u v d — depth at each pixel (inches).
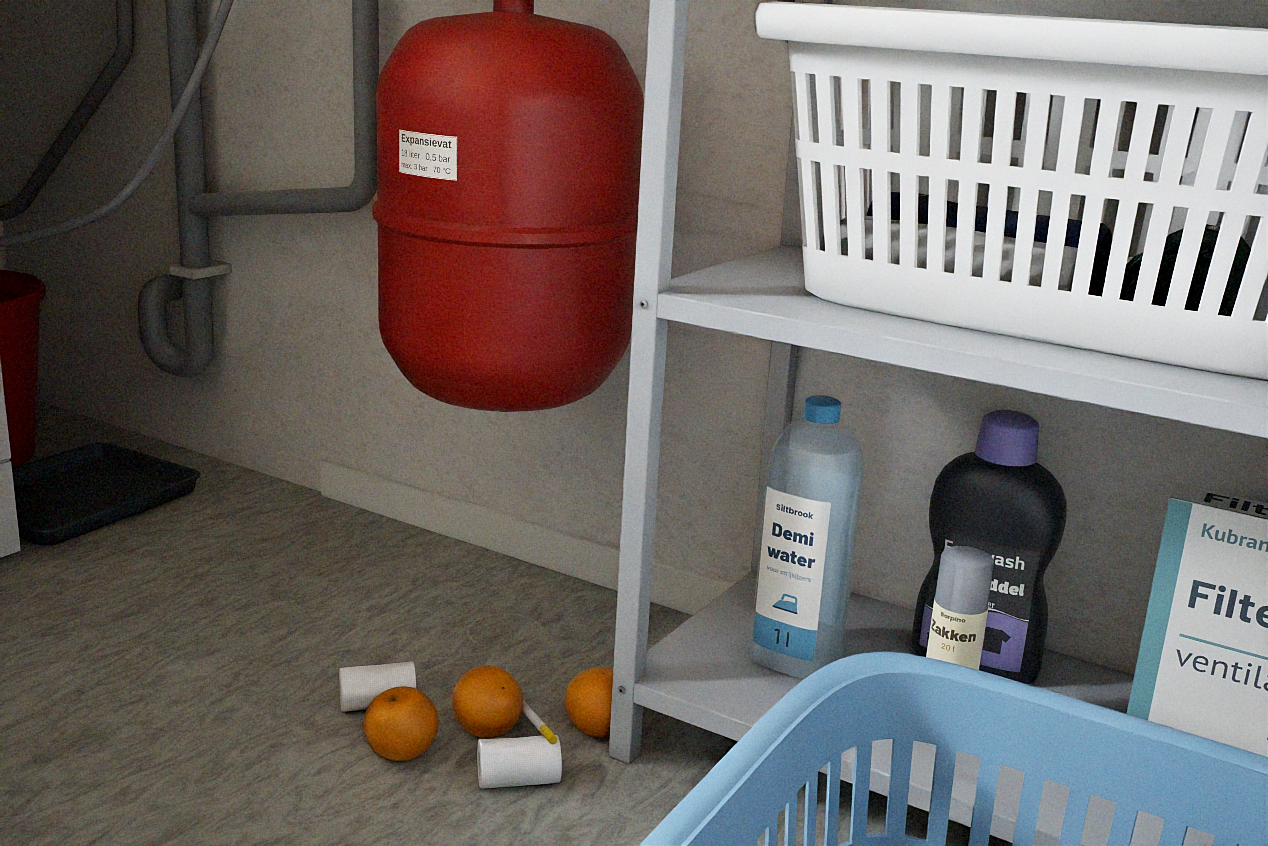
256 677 53.10
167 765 46.87
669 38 40.27
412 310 48.76
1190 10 43.84
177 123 64.56
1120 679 49.78
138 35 71.52
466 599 60.93
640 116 49.49
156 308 73.28
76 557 62.93
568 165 46.60
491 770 45.75
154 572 61.84
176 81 67.21
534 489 64.41
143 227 75.27
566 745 49.56
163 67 71.09
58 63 75.70
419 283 48.21
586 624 59.19
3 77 78.74
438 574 63.36
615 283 49.89
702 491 59.13
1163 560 43.18
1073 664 50.74
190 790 45.52
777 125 52.79
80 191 77.51
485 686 48.70
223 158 70.35
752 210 54.33
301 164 67.39
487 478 65.89
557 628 58.66
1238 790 32.21
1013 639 48.16
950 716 35.69
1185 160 43.02
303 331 70.35
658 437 44.98
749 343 55.96
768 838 32.08
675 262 56.92
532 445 63.79
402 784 46.56
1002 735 35.09
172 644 55.32
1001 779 42.78
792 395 54.98
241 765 47.13
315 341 70.05
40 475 72.00
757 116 53.16
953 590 43.98
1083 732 33.99
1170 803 33.09
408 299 48.76
